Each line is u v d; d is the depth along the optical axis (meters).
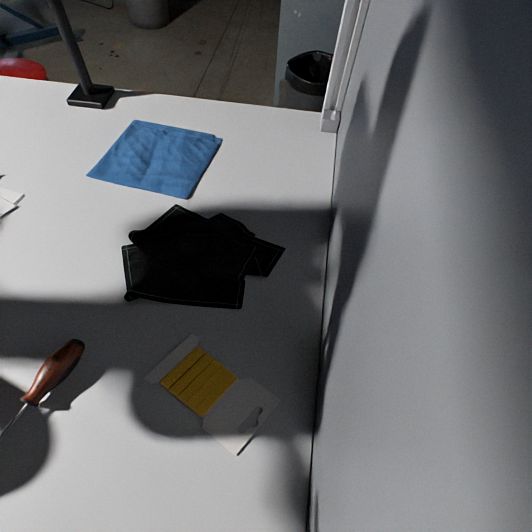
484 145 0.123
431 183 0.164
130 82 2.238
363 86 0.420
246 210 0.530
